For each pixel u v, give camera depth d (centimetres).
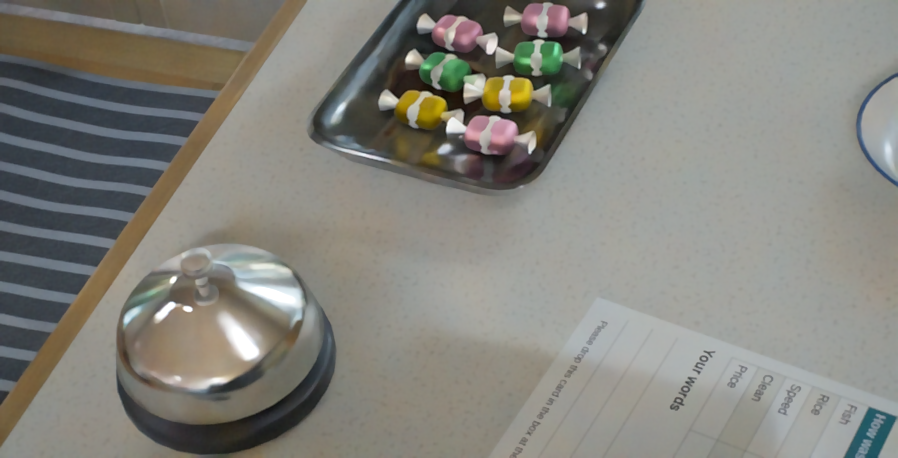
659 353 59.5
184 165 69.8
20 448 59.3
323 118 69.0
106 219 208.7
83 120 223.3
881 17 72.5
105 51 235.9
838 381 57.8
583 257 63.5
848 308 60.2
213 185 68.7
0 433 59.9
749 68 70.8
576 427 57.4
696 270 62.4
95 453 58.8
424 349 60.9
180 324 57.1
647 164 67.0
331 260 64.8
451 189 67.1
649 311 61.1
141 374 57.2
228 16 229.6
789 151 66.7
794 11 73.4
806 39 71.9
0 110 227.0
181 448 58.1
